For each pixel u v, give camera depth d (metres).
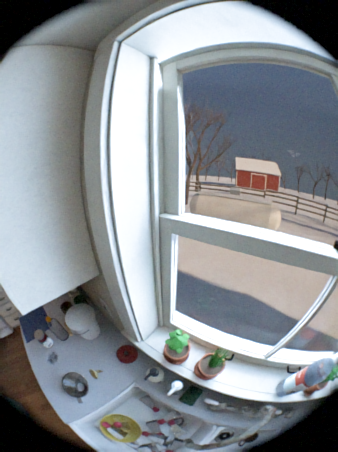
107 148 0.201
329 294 0.114
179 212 0.336
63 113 0.197
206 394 0.255
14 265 0.177
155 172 0.285
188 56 0.161
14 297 0.165
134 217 0.280
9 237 0.166
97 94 0.160
